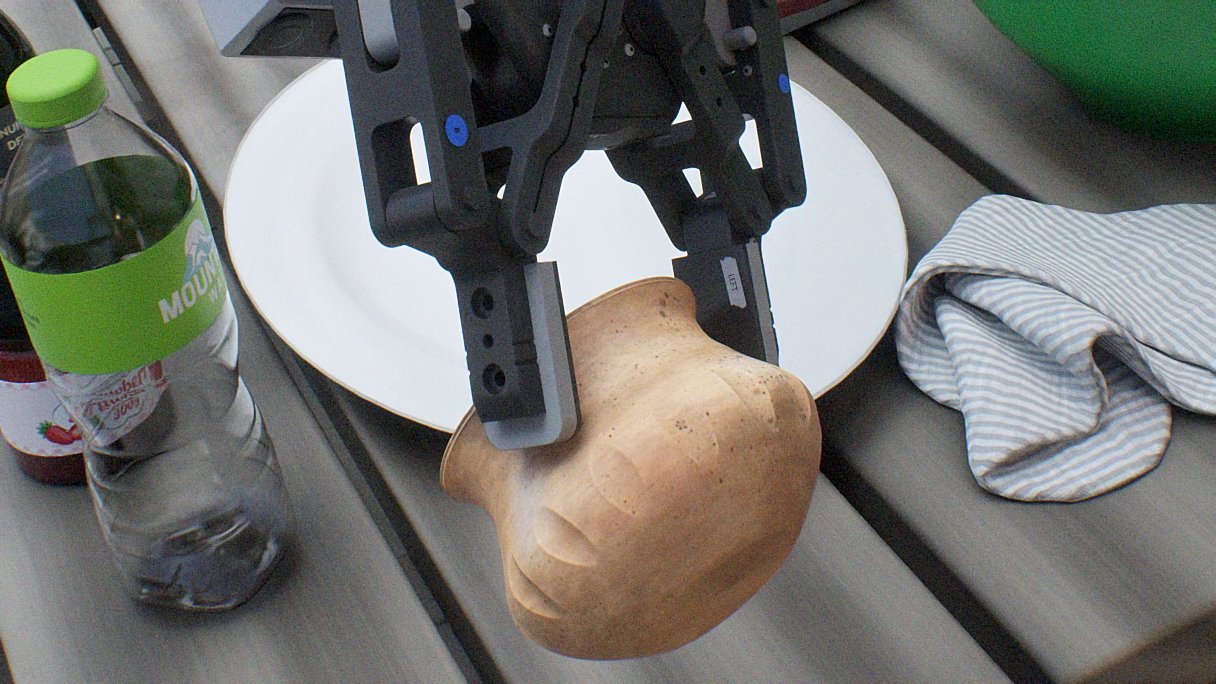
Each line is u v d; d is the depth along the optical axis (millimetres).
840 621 649
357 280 832
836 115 851
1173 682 637
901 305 739
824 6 971
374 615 685
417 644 670
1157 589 639
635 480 424
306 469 754
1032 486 680
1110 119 858
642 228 837
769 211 501
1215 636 637
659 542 425
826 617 651
